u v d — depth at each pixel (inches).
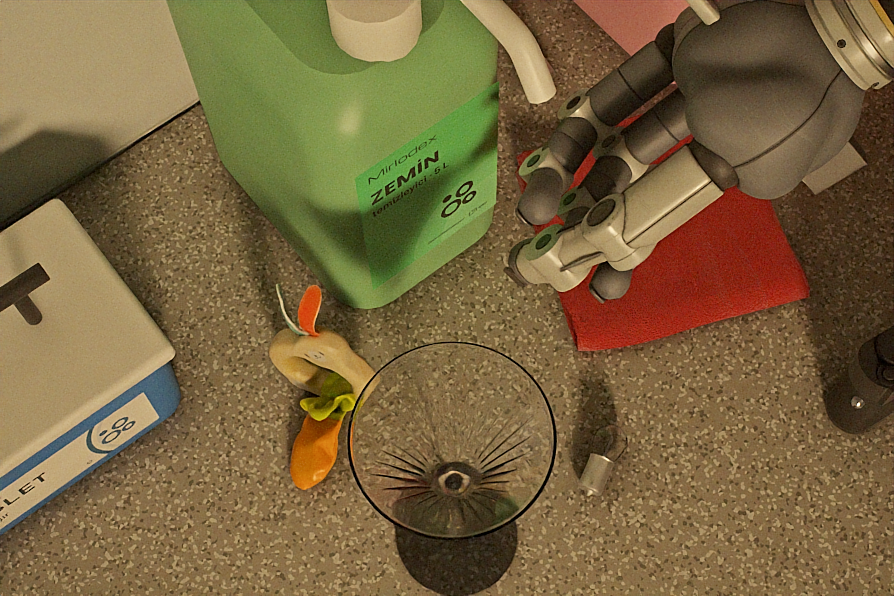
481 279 34.74
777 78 24.03
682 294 33.91
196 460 32.74
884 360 30.06
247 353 33.95
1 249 31.08
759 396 33.19
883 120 36.62
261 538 31.86
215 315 34.43
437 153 29.38
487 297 34.51
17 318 30.30
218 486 32.44
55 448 30.01
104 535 31.96
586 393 33.31
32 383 29.61
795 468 32.37
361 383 31.34
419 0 25.99
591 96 27.41
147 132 36.96
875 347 30.25
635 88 27.06
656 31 35.26
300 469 32.09
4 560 31.74
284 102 26.89
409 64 26.79
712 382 33.37
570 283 26.94
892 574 31.21
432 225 32.11
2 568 31.66
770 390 33.25
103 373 29.68
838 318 34.07
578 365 33.64
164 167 36.39
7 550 31.85
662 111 27.52
